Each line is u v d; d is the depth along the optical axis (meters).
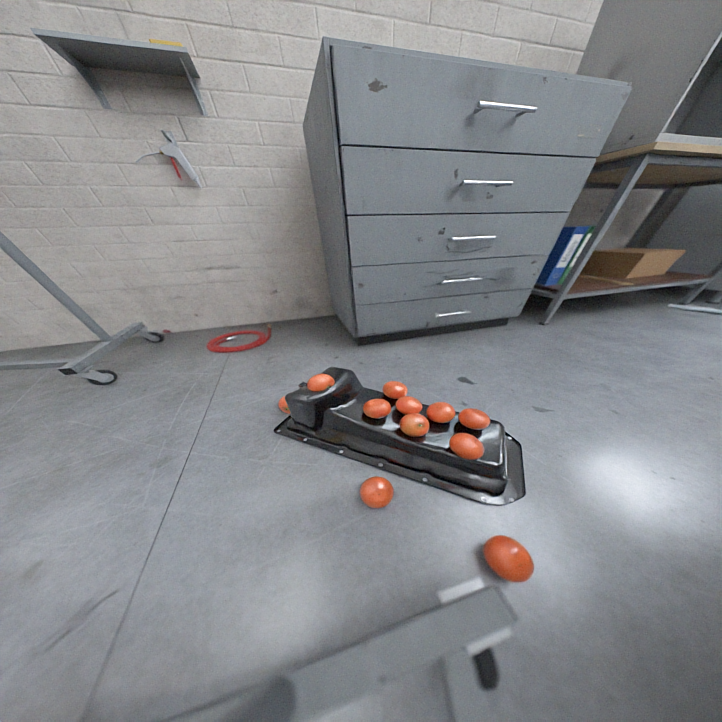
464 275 0.909
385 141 0.577
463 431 0.519
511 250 0.888
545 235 0.882
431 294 0.930
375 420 0.539
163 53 0.644
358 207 0.659
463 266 0.880
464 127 0.599
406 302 0.924
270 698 0.169
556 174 0.740
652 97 0.706
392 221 0.707
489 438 0.500
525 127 0.633
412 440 0.501
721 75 0.939
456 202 0.718
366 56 0.479
